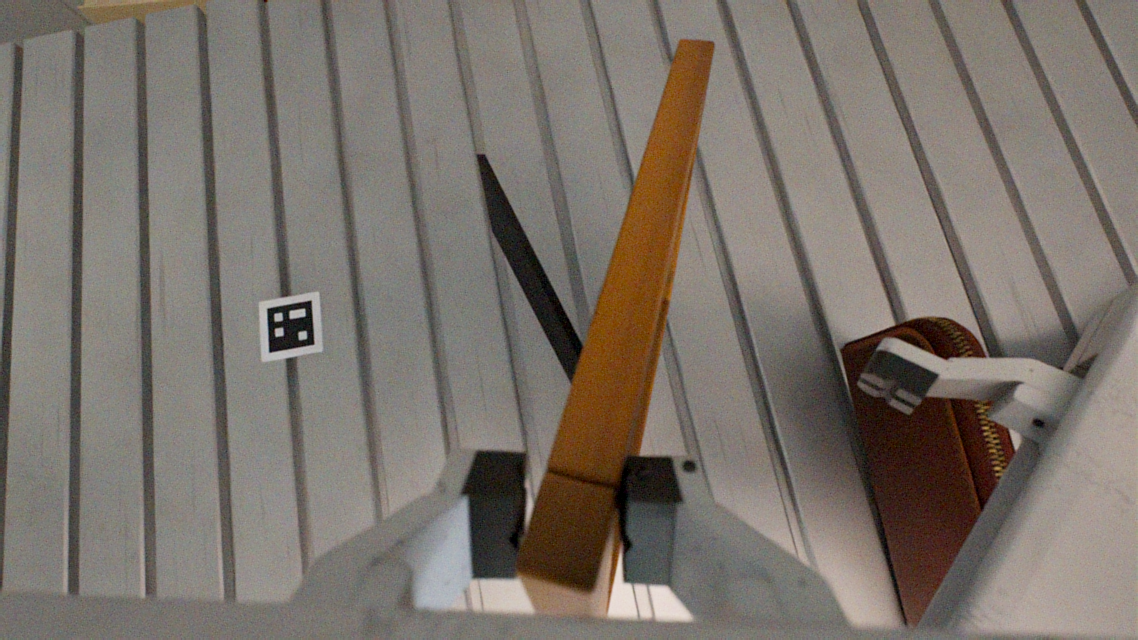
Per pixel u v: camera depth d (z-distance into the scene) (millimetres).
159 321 379
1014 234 361
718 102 394
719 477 338
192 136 411
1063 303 352
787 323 356
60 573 346
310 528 355
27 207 405
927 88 388
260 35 429
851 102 388
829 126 398
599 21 414
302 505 355
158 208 399
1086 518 125
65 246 396
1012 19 404
